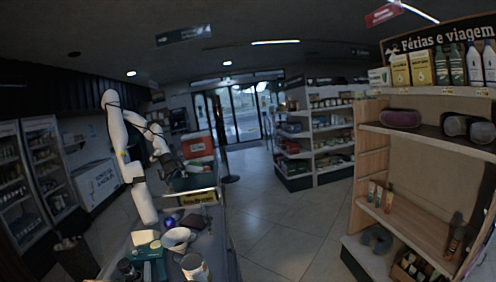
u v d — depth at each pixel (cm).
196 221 79.5
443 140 43.2
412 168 86.6
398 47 77.0
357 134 102.1
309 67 648.9
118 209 277.6
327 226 173.0
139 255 54.6
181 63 412.4
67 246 107.4
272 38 338.3
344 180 262.8
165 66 403.0
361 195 113.3
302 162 259.2
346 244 113.9
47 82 164.0
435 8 121.0
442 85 43.7
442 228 55.5
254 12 217.6
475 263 37.5
